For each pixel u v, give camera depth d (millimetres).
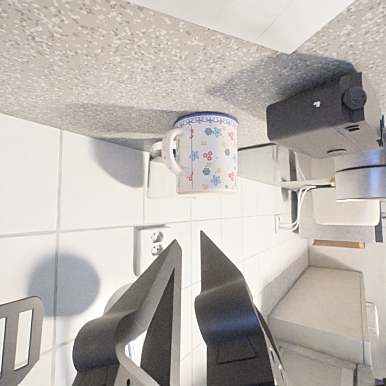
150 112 265
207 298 79
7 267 260
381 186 587
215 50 162
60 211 310
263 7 115
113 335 83
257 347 68
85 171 342
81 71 185
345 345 796
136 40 152
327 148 255
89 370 84
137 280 120
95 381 79
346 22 139
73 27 141
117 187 386
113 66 179
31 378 273
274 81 203
